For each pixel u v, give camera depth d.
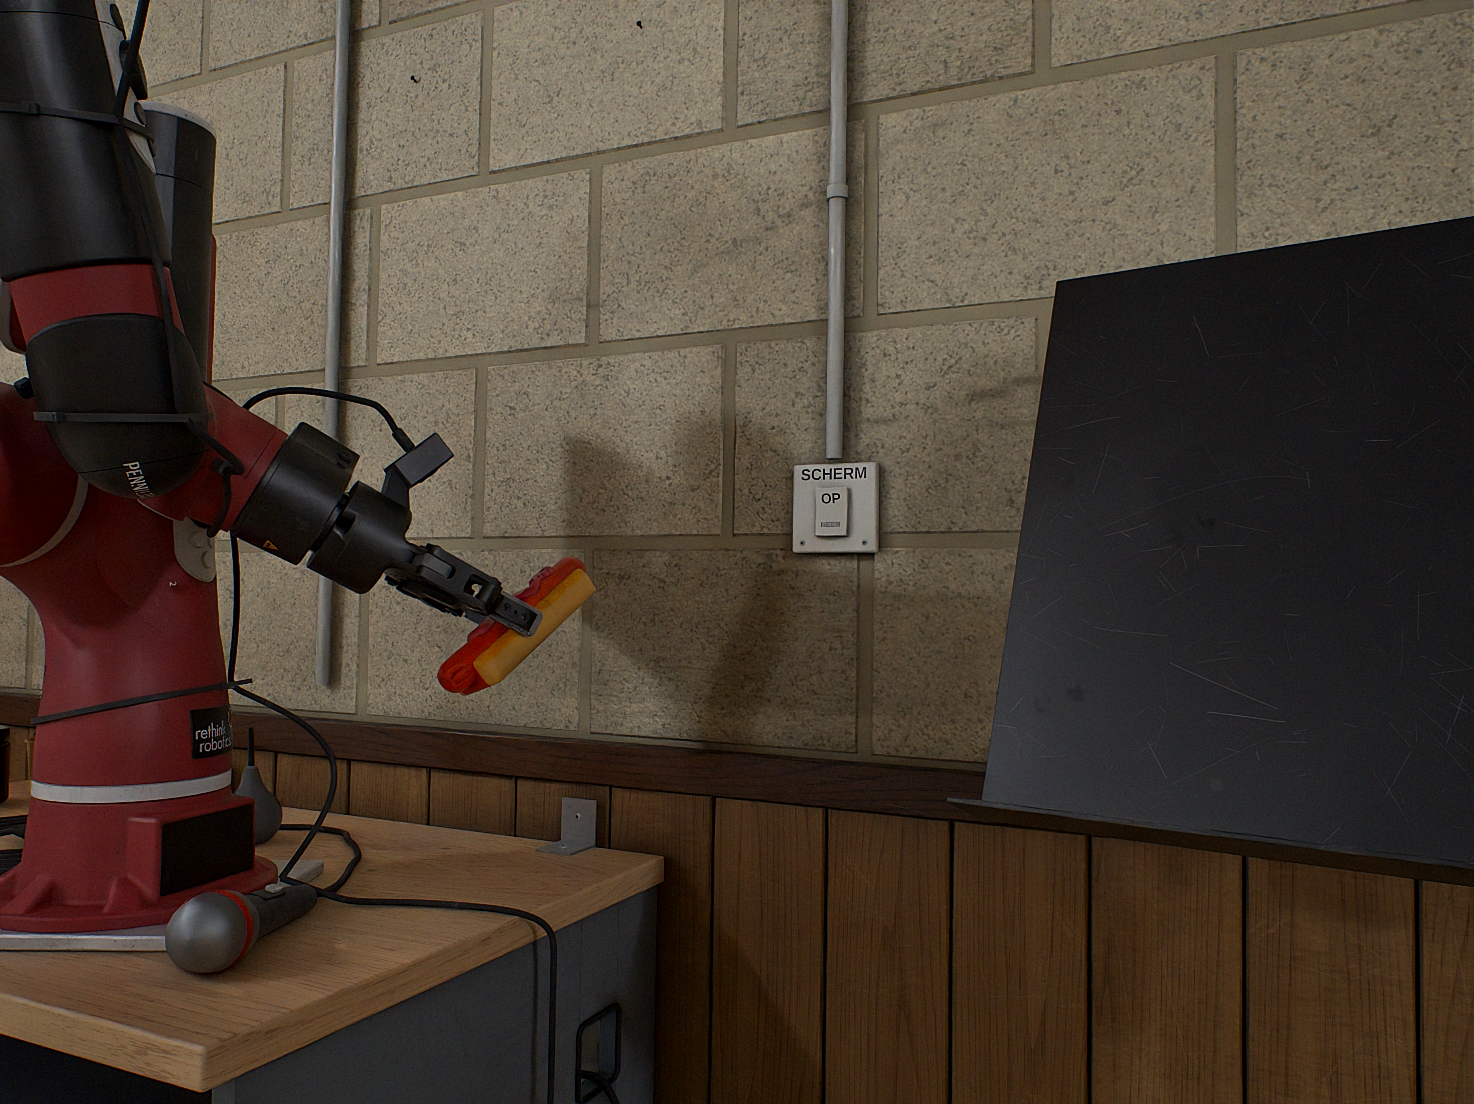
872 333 1.010
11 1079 0.855
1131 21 0.926
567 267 1.157
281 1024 0.640
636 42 1.133
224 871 0.846
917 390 0.989
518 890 0.919
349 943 0.774
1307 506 0.550
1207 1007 0.859
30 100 0.578
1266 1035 0.841
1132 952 0.884
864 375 1.011
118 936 0.747
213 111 1.400
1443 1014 0.794
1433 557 0.510
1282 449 0.568
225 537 1.357
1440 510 0.517
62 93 0.585
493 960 0.829
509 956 0.847
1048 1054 0.909
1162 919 0.876
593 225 1.149
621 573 1.112
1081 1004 0.900
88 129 0.594
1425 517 0.519
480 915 0.846
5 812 1.205
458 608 0.835
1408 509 0.524
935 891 0.955
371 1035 0.716
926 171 0.995
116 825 0.792
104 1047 0.626
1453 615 0.497
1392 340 0.559
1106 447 0.623
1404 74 0.837
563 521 1.146
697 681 1.071
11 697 1.492
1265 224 0.875
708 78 1.095
